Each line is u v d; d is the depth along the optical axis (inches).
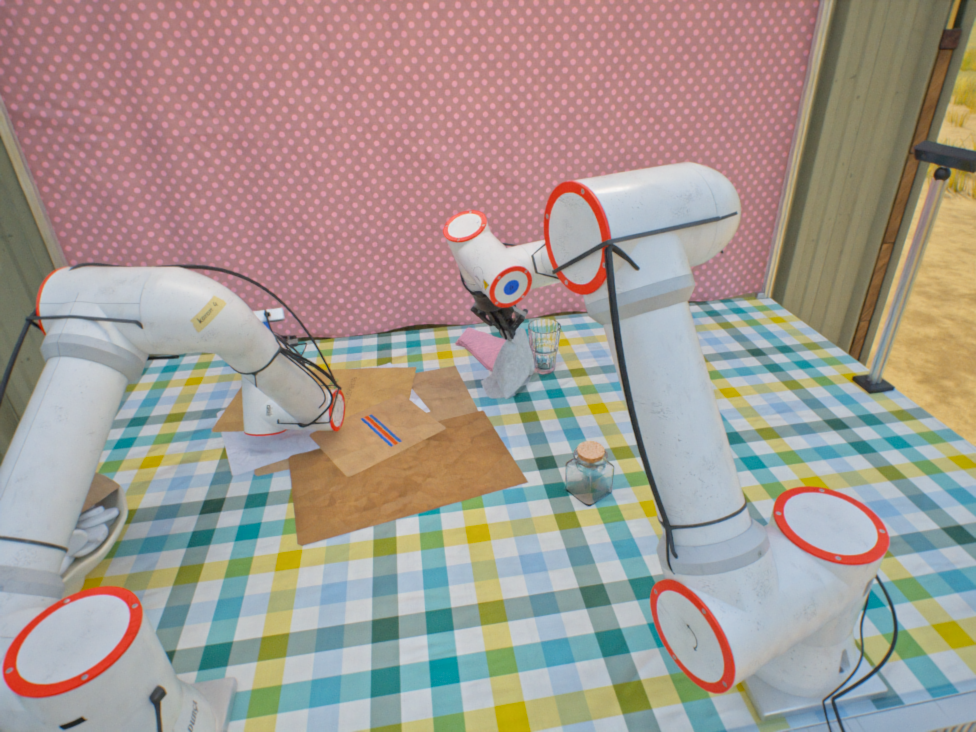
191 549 37.40
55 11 45.60
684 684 28.95
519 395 51.59
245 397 43.91
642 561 35.58
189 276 30.09
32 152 50.12
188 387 54.33
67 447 26.68
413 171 55.90
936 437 44.85
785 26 55.00
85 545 32.71
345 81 51.31
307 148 52.93
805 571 24.13
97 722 21.46
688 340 23.45
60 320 28.59
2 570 23.76
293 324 61.56
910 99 68.05
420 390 52.66
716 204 24.17
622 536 37.34
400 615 32.83
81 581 35.04
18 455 25.89
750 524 23.96
